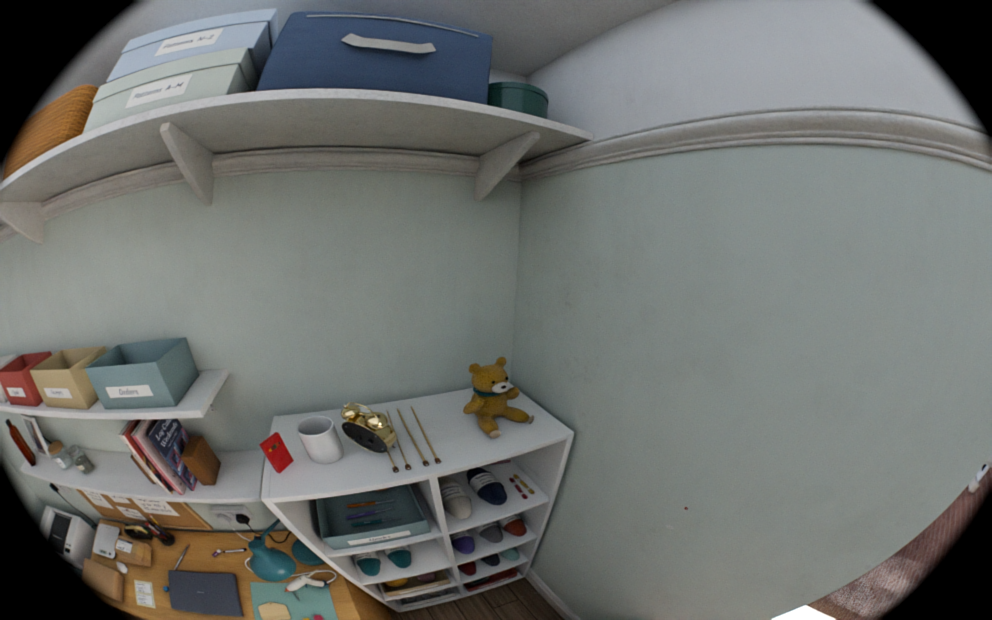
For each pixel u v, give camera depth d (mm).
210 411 568
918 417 118
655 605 413
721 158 331
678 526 432
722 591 280
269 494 387
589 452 680
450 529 641
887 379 171
